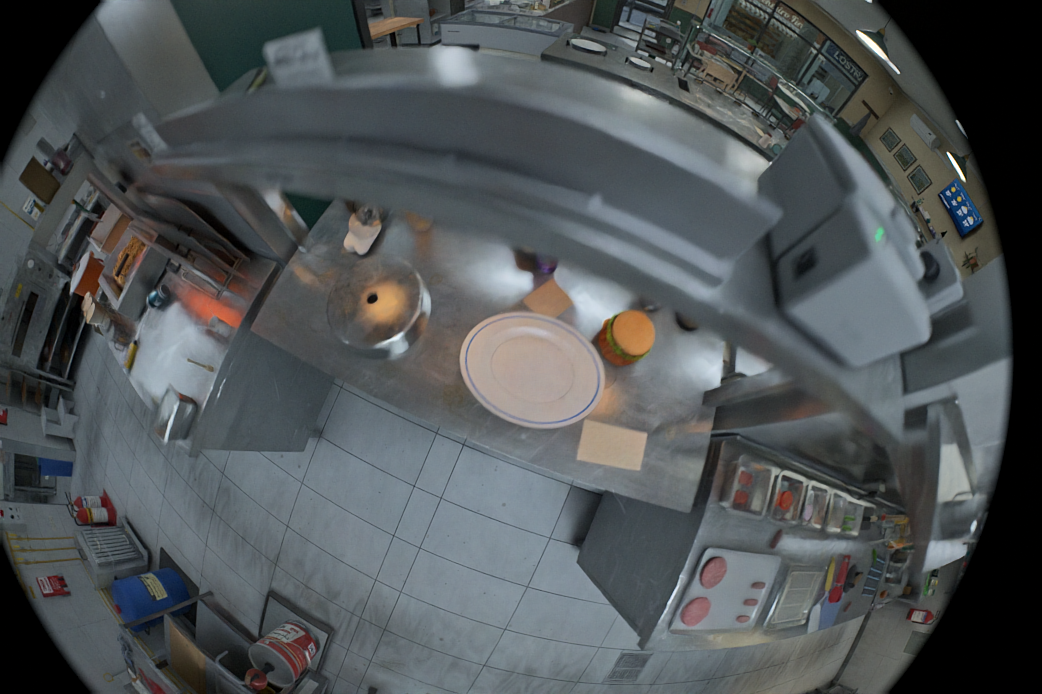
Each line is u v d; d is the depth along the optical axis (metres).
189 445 0.620
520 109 0.129
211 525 1.263
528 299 0.740
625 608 0.683
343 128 0.174
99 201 1.268
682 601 0.528
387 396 0.669
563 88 0.250
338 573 1.266
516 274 0.764
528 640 1.181
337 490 1.407
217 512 1.296
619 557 0.889
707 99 1.223
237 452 1.425
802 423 0.416
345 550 1.311
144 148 0.327
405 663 1.107
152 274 0.739
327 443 1.478
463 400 0.671
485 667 1.118
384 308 0.657
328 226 0.809
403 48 0.292
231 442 0.804
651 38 3.365
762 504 0.558
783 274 0.171
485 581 1.294
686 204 0.140
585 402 0.656
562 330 0.703
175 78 0.200
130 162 0.409
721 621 0.500
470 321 0.725
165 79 0.182
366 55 0.289
